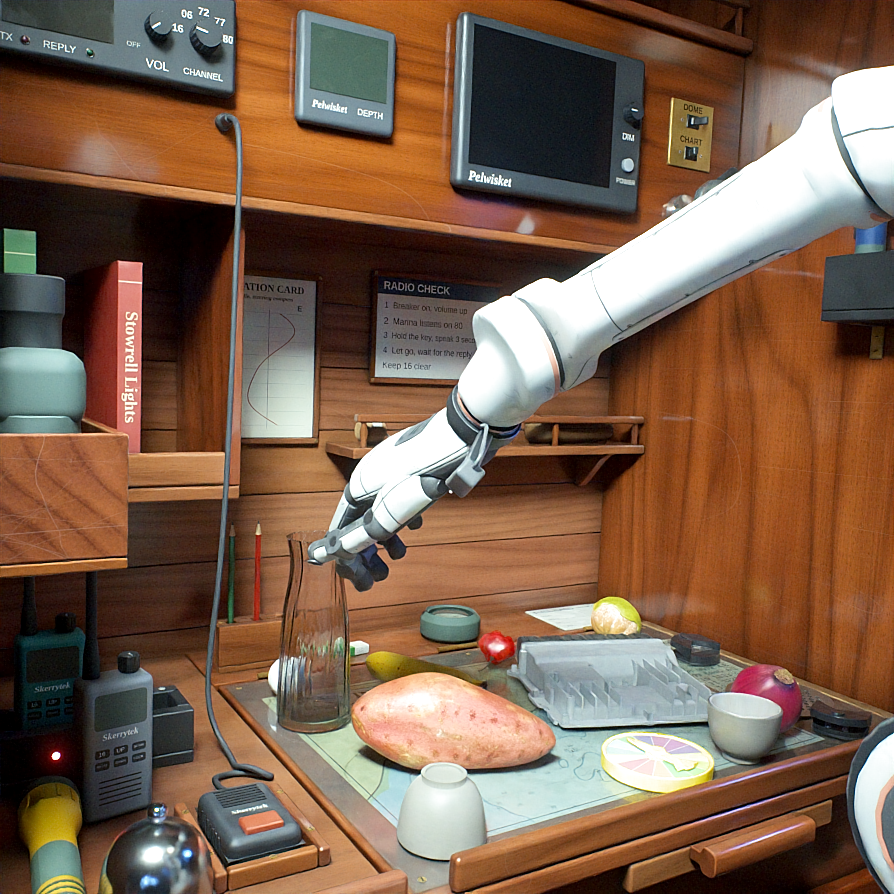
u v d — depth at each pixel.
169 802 0.801
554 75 1.084
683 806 0.794
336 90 0.952
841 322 1.091
